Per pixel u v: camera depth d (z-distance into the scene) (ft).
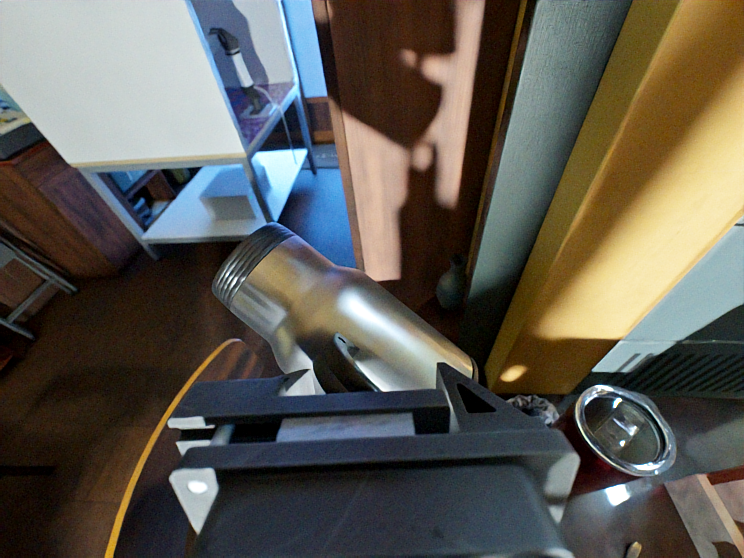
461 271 1.883
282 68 8.108
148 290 7.023
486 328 1.535
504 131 0.853
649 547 1.245
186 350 5.814
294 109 11.172
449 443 0.264
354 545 0.210
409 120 1.563
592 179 0.778
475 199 1.878
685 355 1.591
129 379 5.495
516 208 1.013
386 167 1.758
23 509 4.250
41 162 5.720
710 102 0.631
